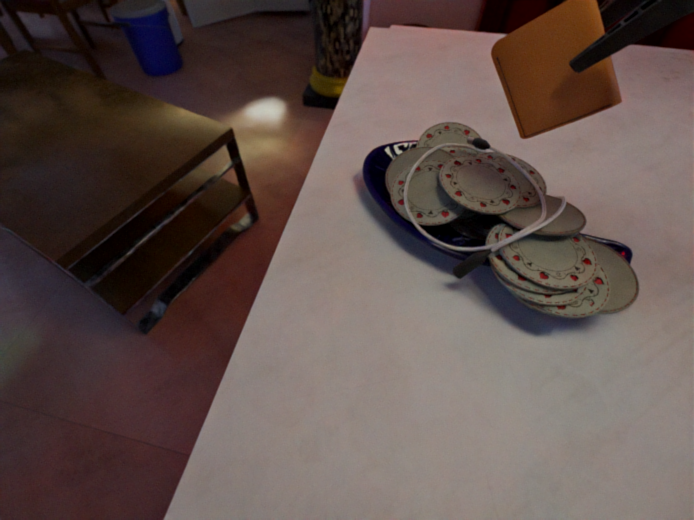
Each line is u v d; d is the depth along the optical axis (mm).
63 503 835
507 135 570
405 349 347
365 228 446
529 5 1682
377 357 342
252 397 319
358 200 477
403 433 300
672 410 309
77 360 1054
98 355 1064
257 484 278
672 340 350
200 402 978
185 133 1045
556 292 329
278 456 290
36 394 993
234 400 317
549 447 292
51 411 964
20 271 1261
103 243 1135
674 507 265
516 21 1751
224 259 1288
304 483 278
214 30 2634
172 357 1059
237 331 1111
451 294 385
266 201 1476
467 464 285
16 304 1176
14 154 989
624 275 350
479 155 444
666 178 502
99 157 977
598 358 339
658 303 376
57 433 930
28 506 830
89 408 969
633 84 673
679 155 535
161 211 1224
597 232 439
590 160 529
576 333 355
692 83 675
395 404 315
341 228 446
